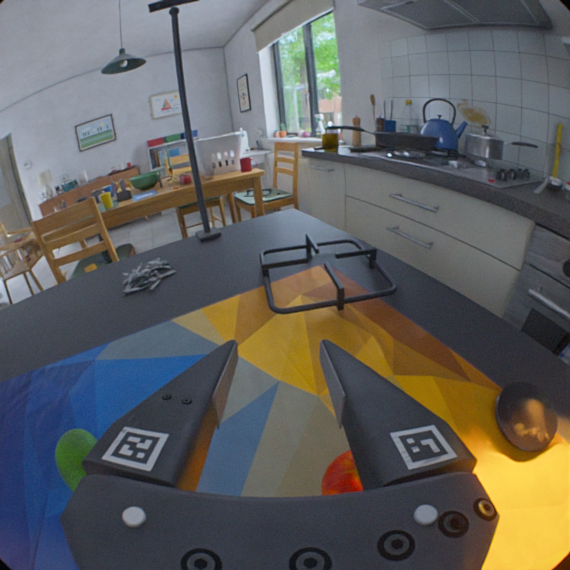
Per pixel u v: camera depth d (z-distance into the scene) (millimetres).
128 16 1406
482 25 577
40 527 118
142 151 3398
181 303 459
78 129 2746
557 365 237
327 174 1213
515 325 561
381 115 1267
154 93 3045
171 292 493
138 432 76
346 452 181
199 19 1949
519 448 167
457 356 298
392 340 341
